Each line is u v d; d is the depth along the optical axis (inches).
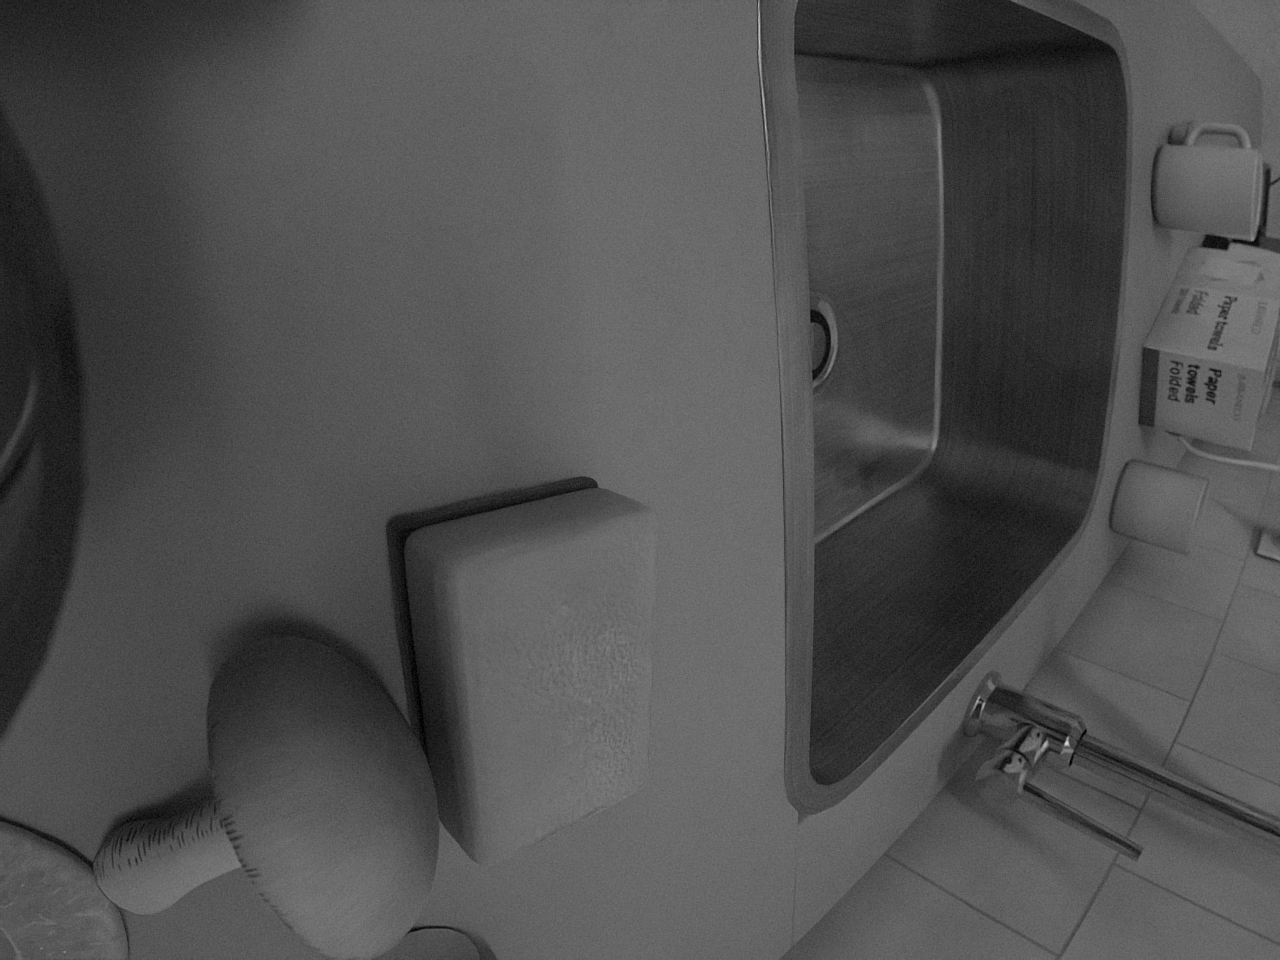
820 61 17.77
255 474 5.71
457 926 8.59
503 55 6.05
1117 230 19.35
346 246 5.70
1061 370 22.51
